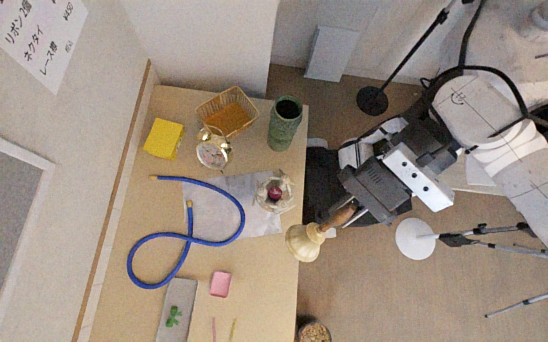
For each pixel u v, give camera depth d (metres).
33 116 0.478
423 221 1.747
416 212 1.772
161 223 0.844
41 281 0.545
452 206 1.810
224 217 0.868
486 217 1.813
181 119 0.945
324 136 1.855
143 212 0.848
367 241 1.687
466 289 1.669
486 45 0.523
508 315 1.652
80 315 0.687
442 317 1.609
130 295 0.782
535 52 0.484
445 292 1.651
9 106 0.431
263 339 0.786
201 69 0.934
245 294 0.813
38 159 0.482
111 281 0.786
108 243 0.787
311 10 1.531
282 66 1.975
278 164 0.936
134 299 0.780
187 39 0.807
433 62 1.821
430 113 0.404
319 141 1.622
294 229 0.561
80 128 0.607
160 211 0.854
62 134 0.554
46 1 0.475
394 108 1.974
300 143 0.967
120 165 0.800
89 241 0.695
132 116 0.843
